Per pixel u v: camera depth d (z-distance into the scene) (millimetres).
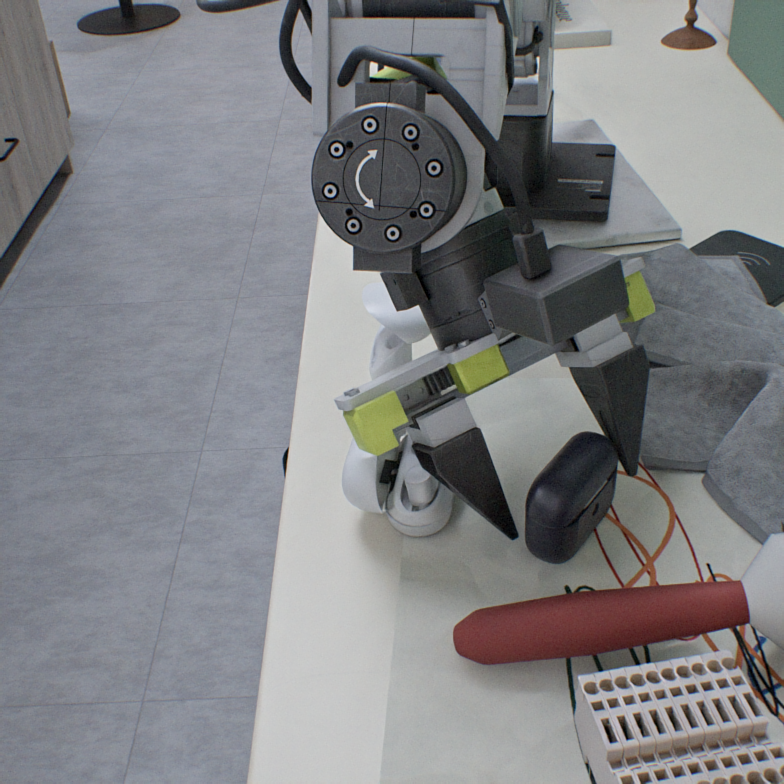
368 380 619
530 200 768
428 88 451
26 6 2810
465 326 464
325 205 397
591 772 390
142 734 1486
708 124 919
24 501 1923
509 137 754
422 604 470
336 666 443
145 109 3630
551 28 714
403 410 457
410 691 430
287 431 2058
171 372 2253
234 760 1443
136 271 2644
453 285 460
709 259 698
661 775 356
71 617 1679
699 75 1024
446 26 416
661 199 800
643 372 483
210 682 1556
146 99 3715
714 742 369
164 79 3888
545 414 582
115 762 1450
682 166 848
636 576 477
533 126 747
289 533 513
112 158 3275
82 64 4092
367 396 461
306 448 568
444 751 406
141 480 1956
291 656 449
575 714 401
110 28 4452
